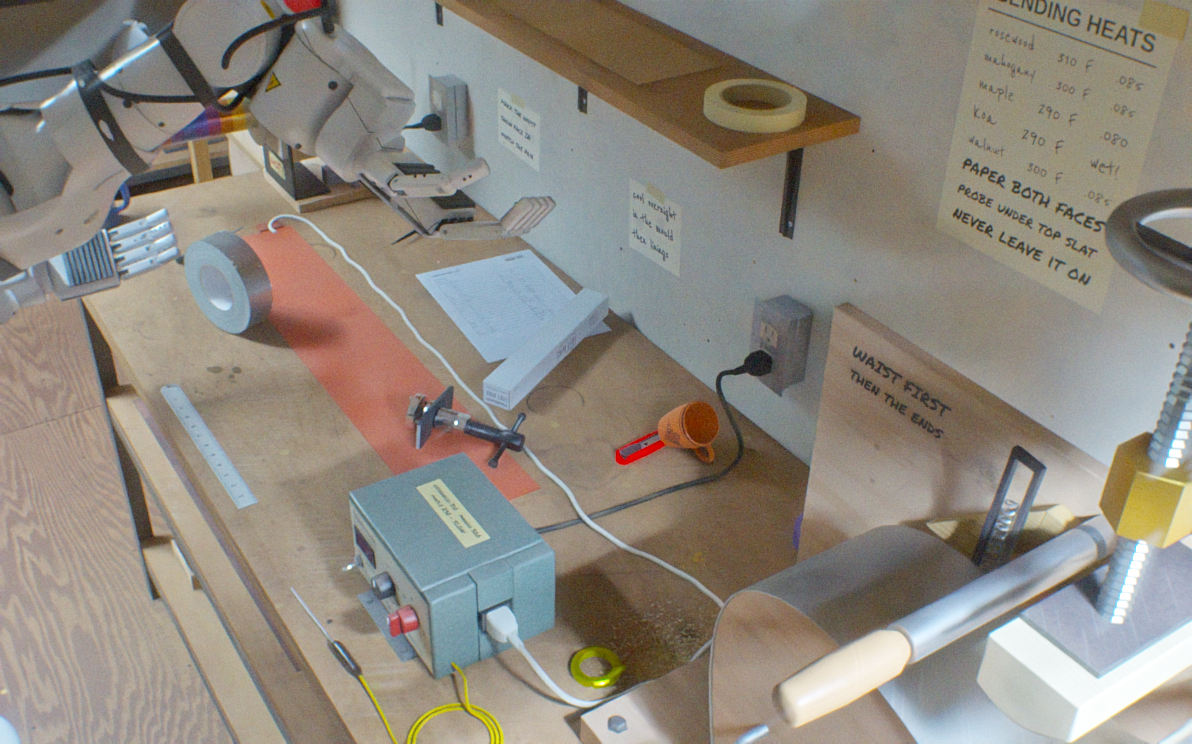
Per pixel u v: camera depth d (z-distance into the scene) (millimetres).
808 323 1560
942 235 1334
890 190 1381
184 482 2153
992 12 1193
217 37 1019
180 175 4429
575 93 1895
